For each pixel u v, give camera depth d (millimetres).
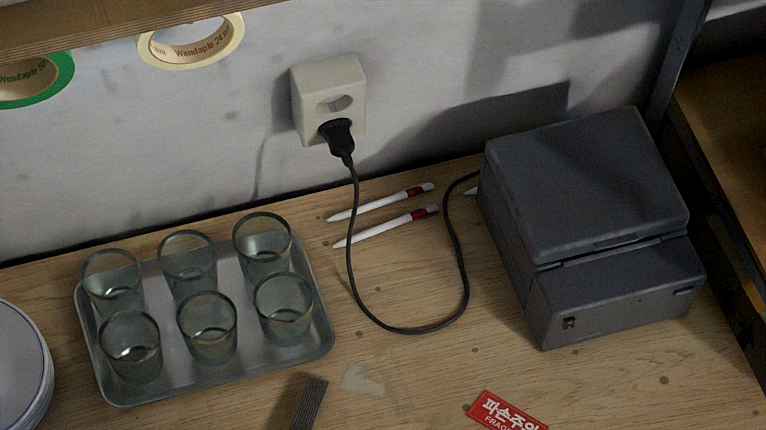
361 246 1903
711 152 1858
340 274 1884
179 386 1811
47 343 1836
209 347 1835
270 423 1792
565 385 1819
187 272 1882
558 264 1757
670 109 1918
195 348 1834
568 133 1798
